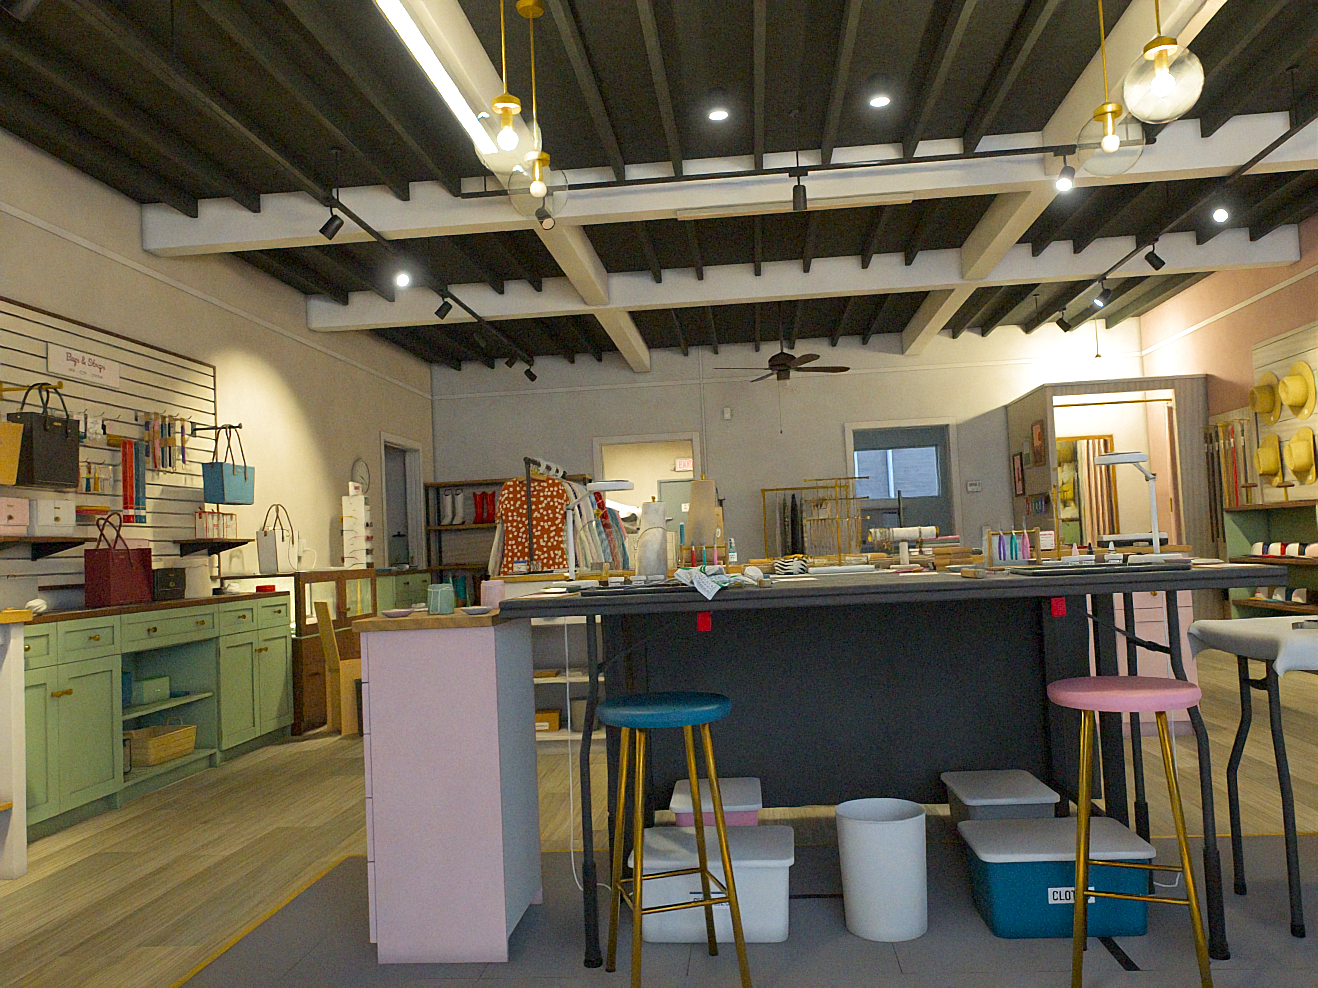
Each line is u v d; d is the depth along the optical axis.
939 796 3.632
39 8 3.513
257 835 3.775
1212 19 3.987
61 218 4.777
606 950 2.534
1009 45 4.120
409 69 4.079
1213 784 3.845
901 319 9.246
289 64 3.935
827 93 4.483
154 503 5.368
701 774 3.707
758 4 3.527
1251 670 6.686
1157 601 4.730
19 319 4.440
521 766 2.740
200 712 5.120
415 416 9.694
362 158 4.707
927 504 14.956
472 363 10.193
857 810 2.714
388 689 2.548
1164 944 2.409
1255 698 5.638
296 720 5.935
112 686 4.285
